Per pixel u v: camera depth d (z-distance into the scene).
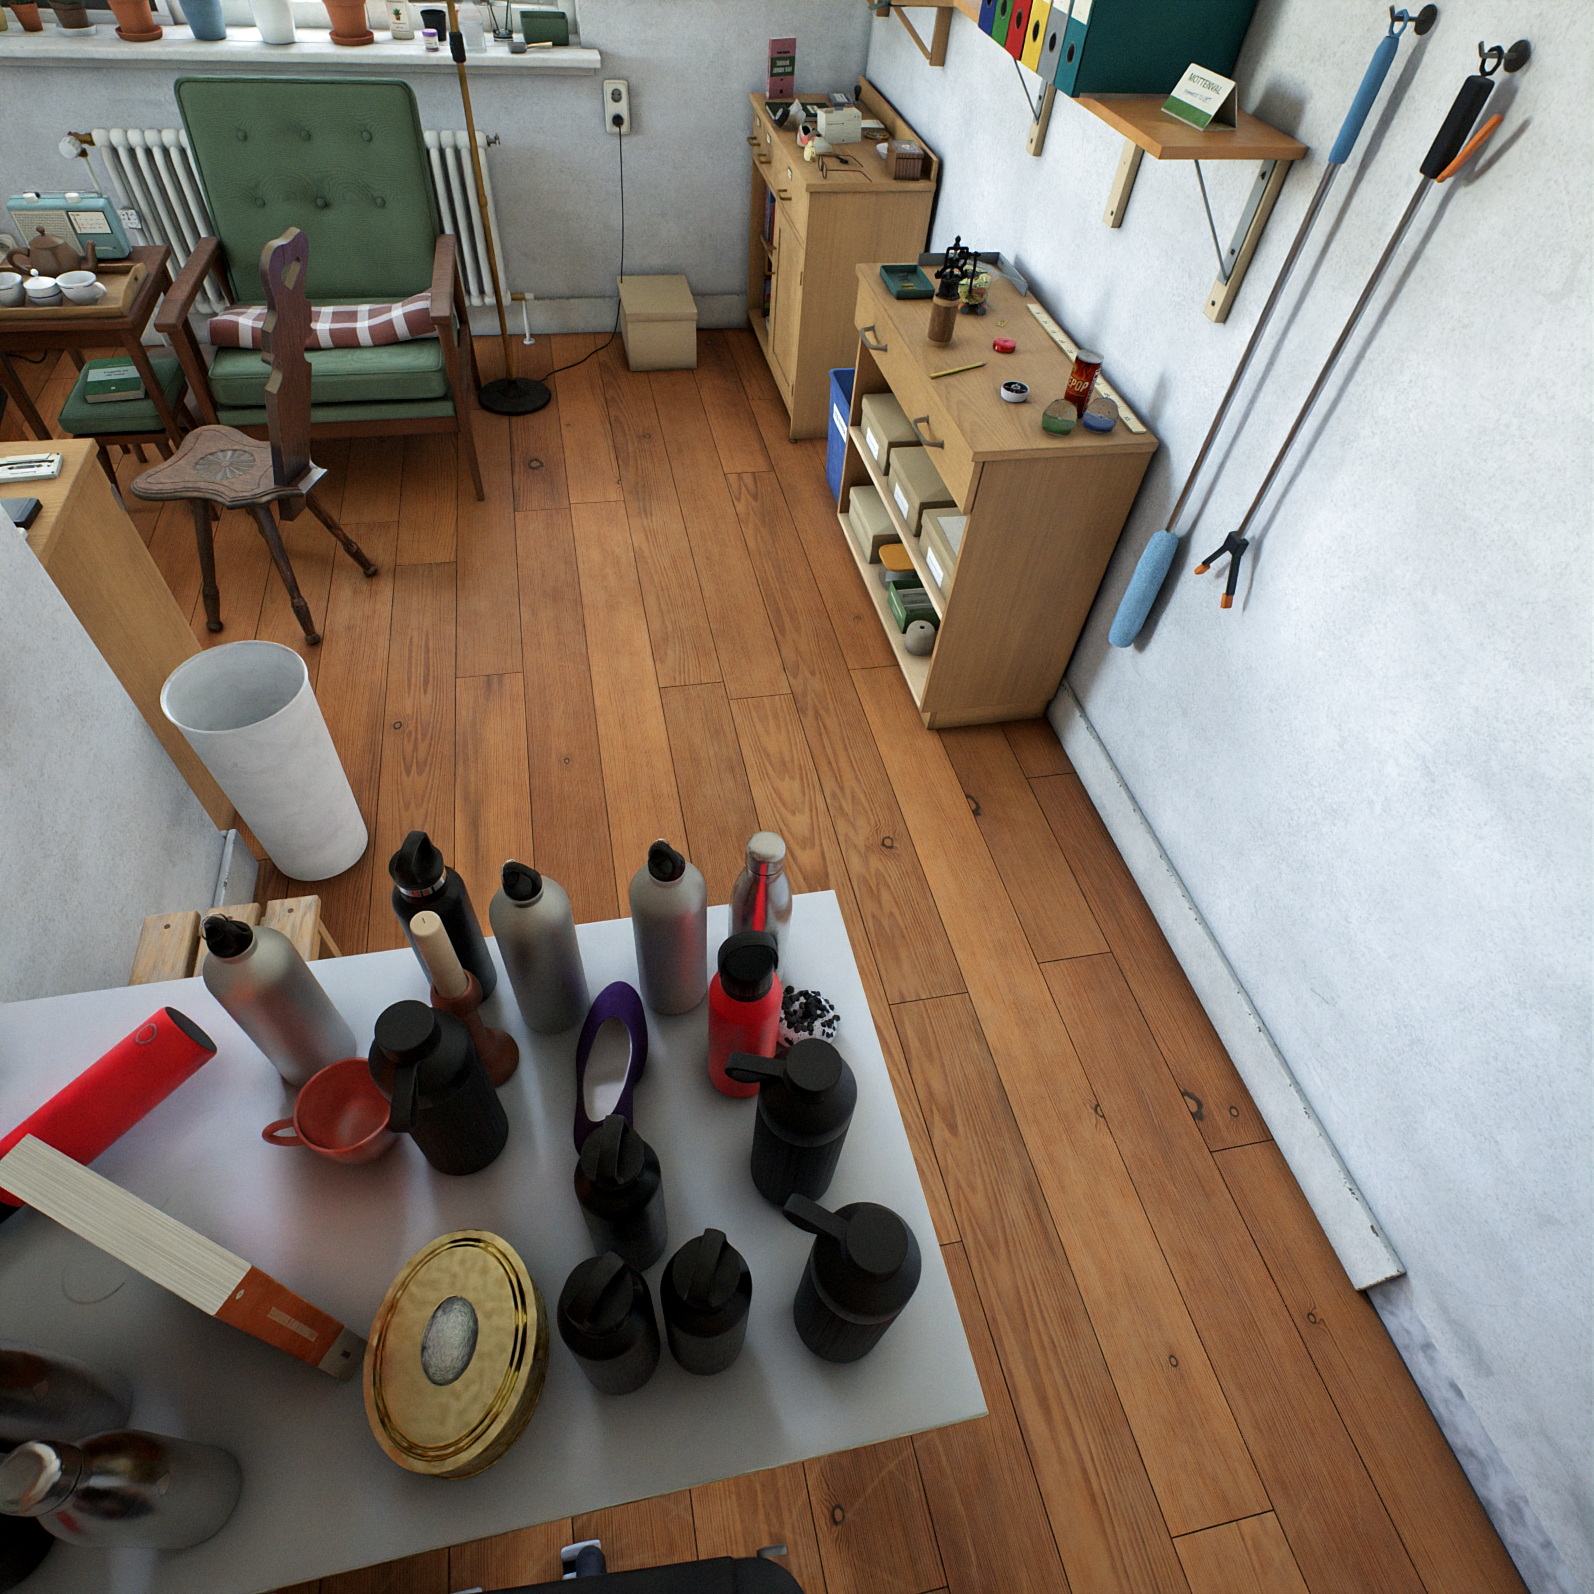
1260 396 1.630
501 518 2.937
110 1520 0.639
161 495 2.233
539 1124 1.009
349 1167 0.969
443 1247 0.838
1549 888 1.232
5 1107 0.985
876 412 2.539
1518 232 1.167
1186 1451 1.483
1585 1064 1.215
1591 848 1.173
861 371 2.567
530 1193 0.963
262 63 2.939
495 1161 0.981
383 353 2.678
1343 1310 1.628
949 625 2.176
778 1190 0.929
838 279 2.947
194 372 2.534
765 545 2.932
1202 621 1.859
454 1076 0.816
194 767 1.961
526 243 3.490
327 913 2.002
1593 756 1.157
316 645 2.522
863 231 2.851
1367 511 1.440
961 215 2.689
